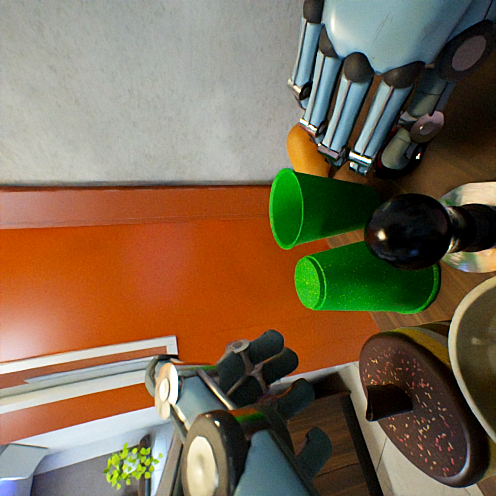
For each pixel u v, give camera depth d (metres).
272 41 0.305
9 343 0.557
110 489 1.906
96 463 1.956
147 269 0.564
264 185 0.460
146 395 0.748
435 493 1.366
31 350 0.579
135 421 1.807
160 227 0.528
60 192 0.374
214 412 0.067
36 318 0.547
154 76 0.305
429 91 0.142
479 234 0.162
